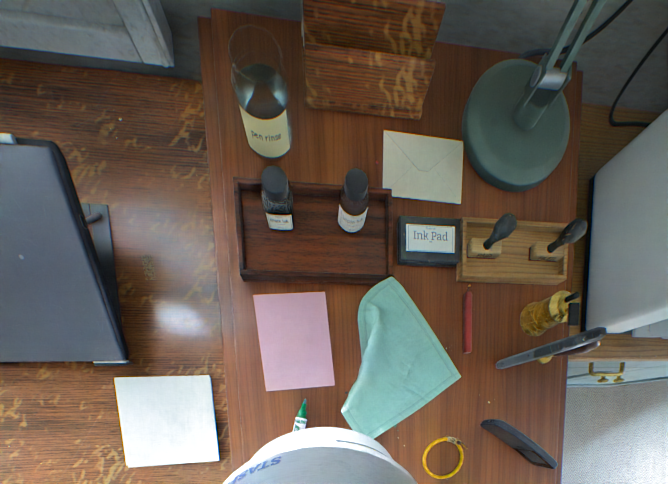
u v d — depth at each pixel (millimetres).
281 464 63
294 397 397
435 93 379
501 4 370
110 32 355
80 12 340
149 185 415
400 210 389
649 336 508
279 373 387
